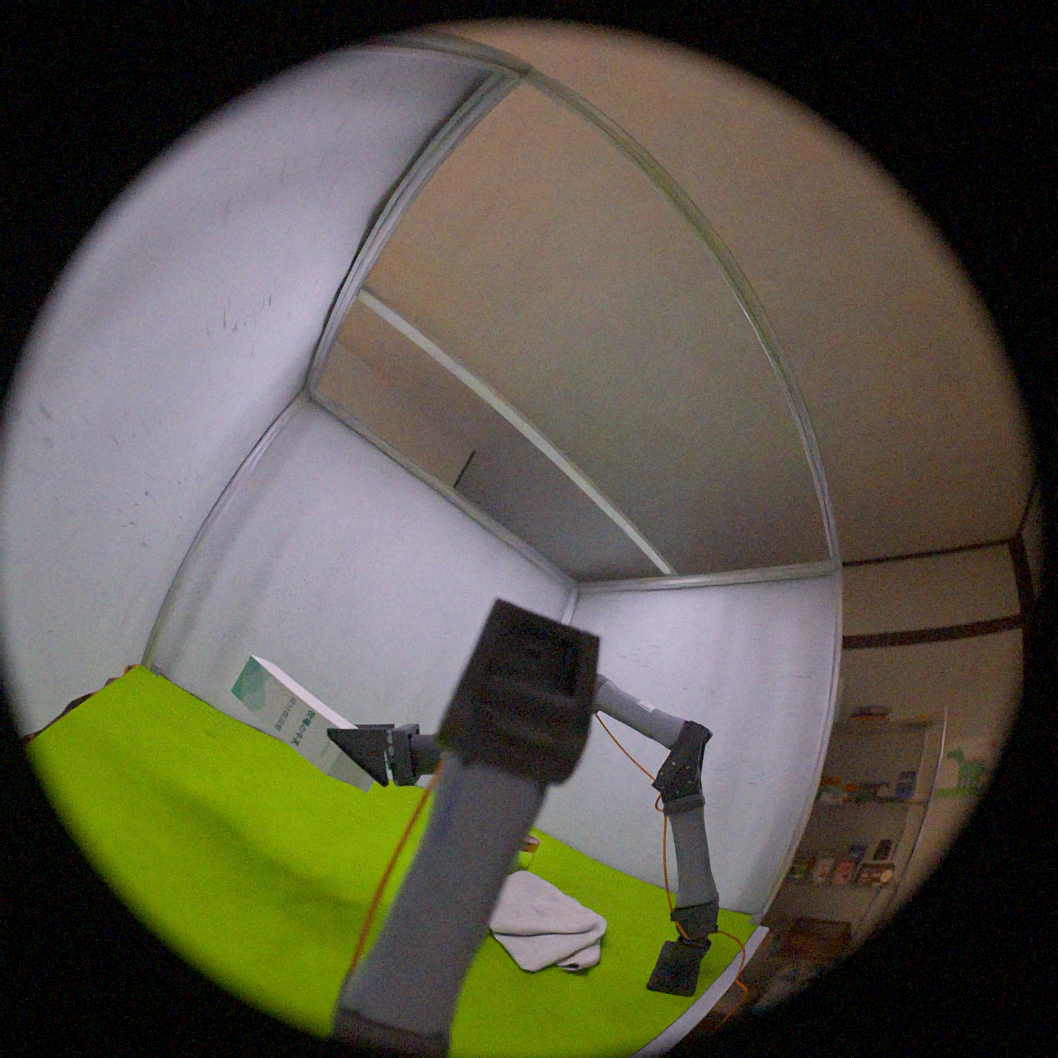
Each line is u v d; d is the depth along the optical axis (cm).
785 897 70.9
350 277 53.5
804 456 109.0
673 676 100.6
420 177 33.0
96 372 12.4
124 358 15.6
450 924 11.3
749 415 108.2
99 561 25.6
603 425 144.4
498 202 73.6
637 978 22.1
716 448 128.7
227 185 11.4
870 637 113.5
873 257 37.1
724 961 22.7
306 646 89.8
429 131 25.0
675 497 164.6
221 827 28.7
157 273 12.4
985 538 64.7
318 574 94.9
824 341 69.5
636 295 89.3
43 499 11.4
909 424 68.1
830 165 22.7
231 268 22.5
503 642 28.2
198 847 21.1
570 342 114.7
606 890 56.9
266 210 18.6
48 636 14.5
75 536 18.6
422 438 174.3
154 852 14.0
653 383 116.3
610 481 174.1
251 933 13.3
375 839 52.9
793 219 44.4
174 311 18.8
